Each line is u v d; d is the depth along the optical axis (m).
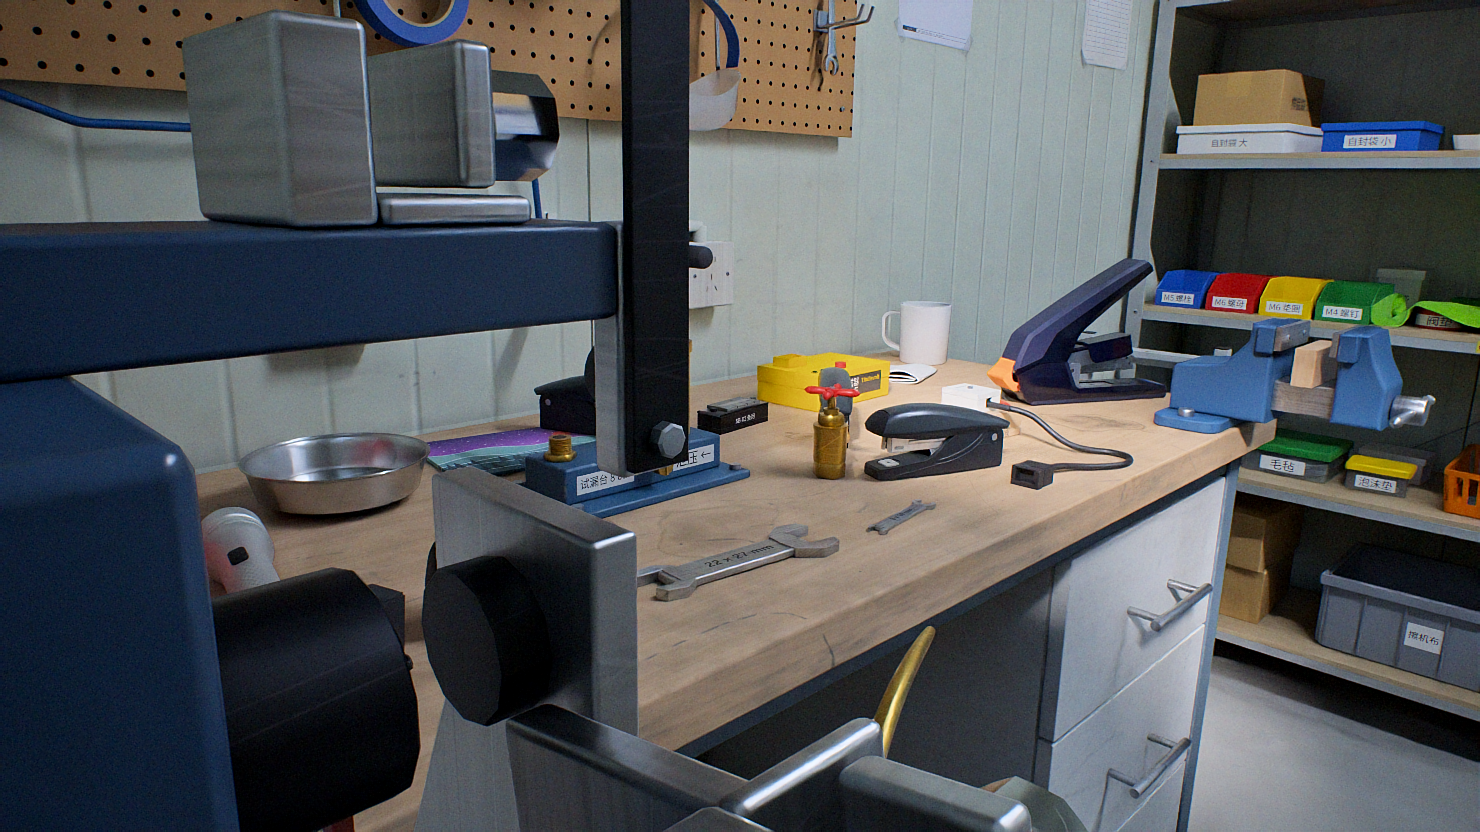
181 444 0.900
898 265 1.639
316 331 0.120
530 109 0.146
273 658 0.111
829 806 0.099
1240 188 2.436
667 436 0.156
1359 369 1.008
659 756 0.114
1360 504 1.988
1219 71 2.400
